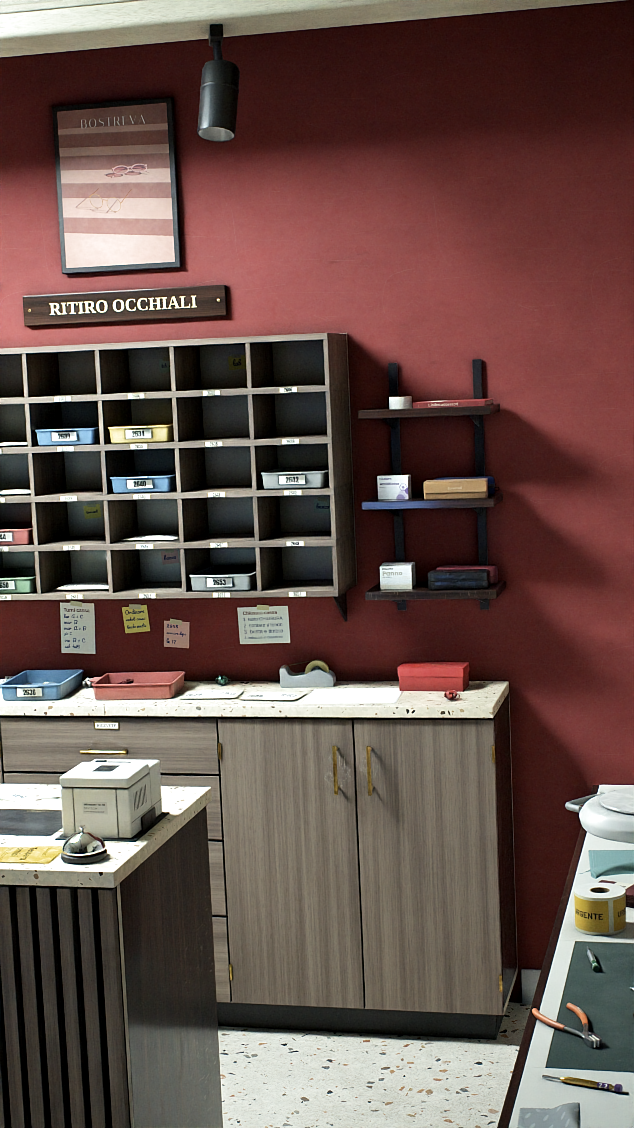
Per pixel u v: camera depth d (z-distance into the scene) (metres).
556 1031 2.275
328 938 4.505
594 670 4.593
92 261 4.748
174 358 4.498
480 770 4.352
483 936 4.406
